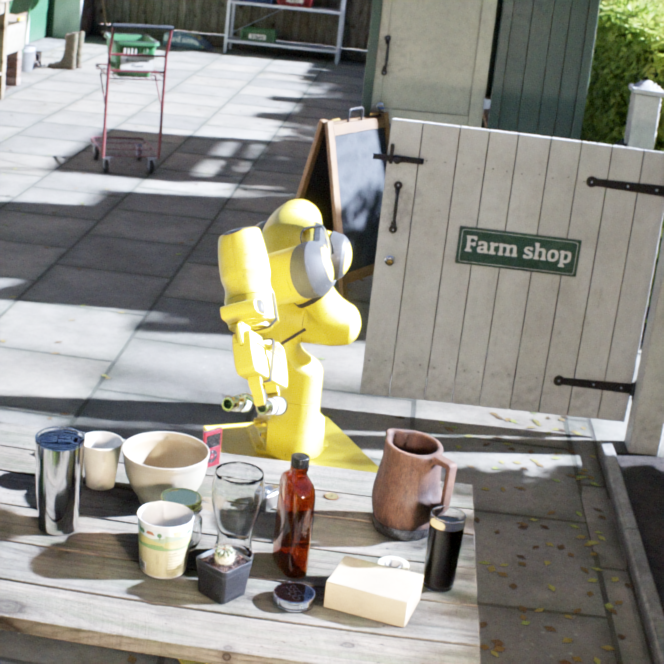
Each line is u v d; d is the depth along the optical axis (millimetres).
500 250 4614
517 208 4567
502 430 4794
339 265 2627
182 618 1997
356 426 4691
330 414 4774
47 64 12637
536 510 4168
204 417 4622
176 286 6063
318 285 2236
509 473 4428
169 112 10573
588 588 3698
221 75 12951
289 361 2950
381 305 4707
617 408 4790
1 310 5482
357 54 15143
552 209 4562
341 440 3157
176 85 12034
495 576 3720
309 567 2197
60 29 14778
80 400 4644
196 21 15179
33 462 2465
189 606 2033
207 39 15230
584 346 4719
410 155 4526
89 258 6354
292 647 1952
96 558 2143
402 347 4754
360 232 5859
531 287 4658
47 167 8197
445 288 4675
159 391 4809
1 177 7819
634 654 3366
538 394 4788
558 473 4467
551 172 4520
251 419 4651
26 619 1939
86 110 10316
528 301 4675
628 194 4530
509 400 4800
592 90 9444
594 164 4502
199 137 9651
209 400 4779
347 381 5116
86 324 5429
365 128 5853
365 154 5872
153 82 12079
